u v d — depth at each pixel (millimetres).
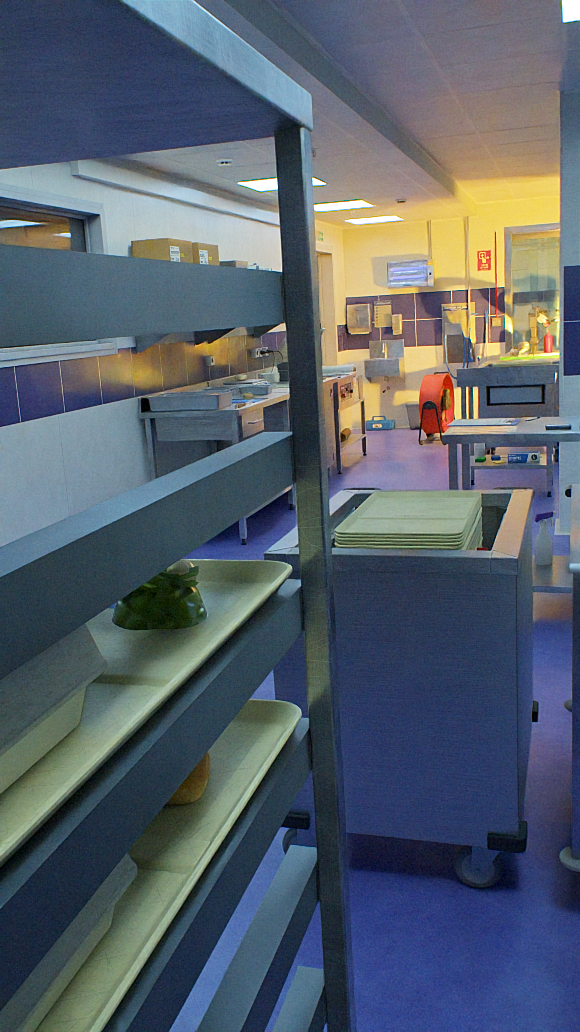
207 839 669
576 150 5445
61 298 432
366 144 5904
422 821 2303
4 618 389
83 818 454
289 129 737
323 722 842
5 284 389
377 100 5368
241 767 774
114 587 483
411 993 2028
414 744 2264
